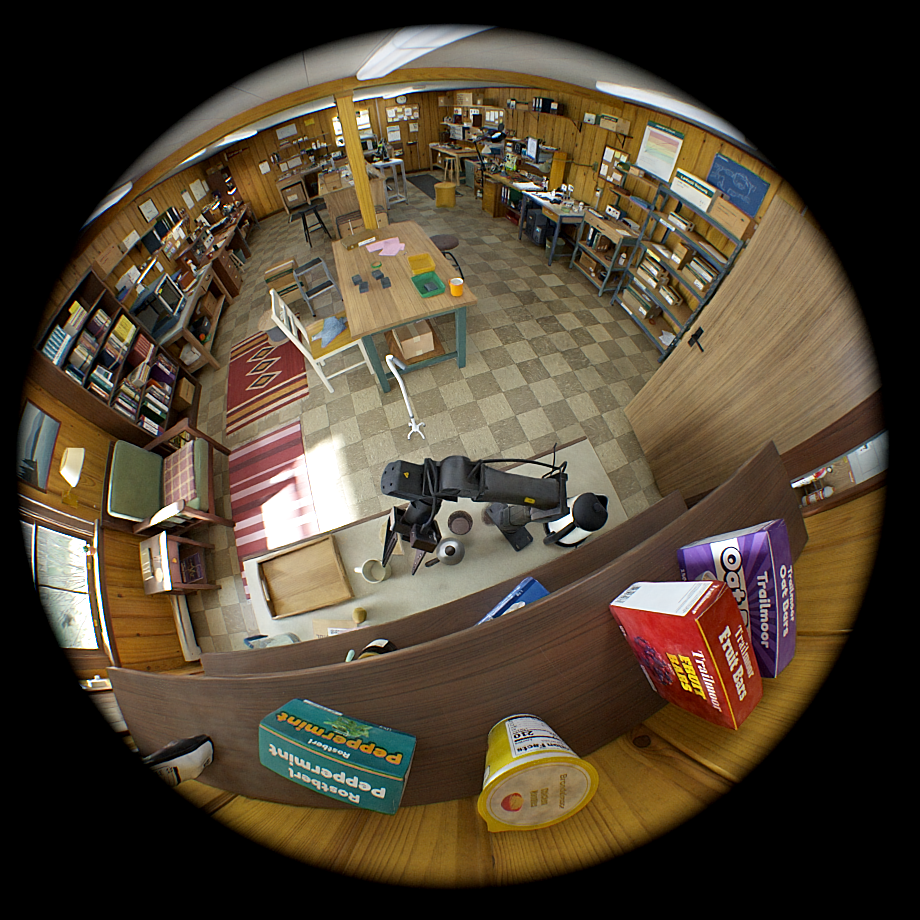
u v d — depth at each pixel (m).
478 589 0.913
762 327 0.742
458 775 0.183
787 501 0.269
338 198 2.615
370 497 1.964
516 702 0.218
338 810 0.149
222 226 2.825
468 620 0.530
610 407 2.176
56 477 0.637
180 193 1.827
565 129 1.849
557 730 0.201
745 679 0.098
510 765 0.125
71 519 0.714
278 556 0.939
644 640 0.196
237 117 0.608
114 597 0.900
